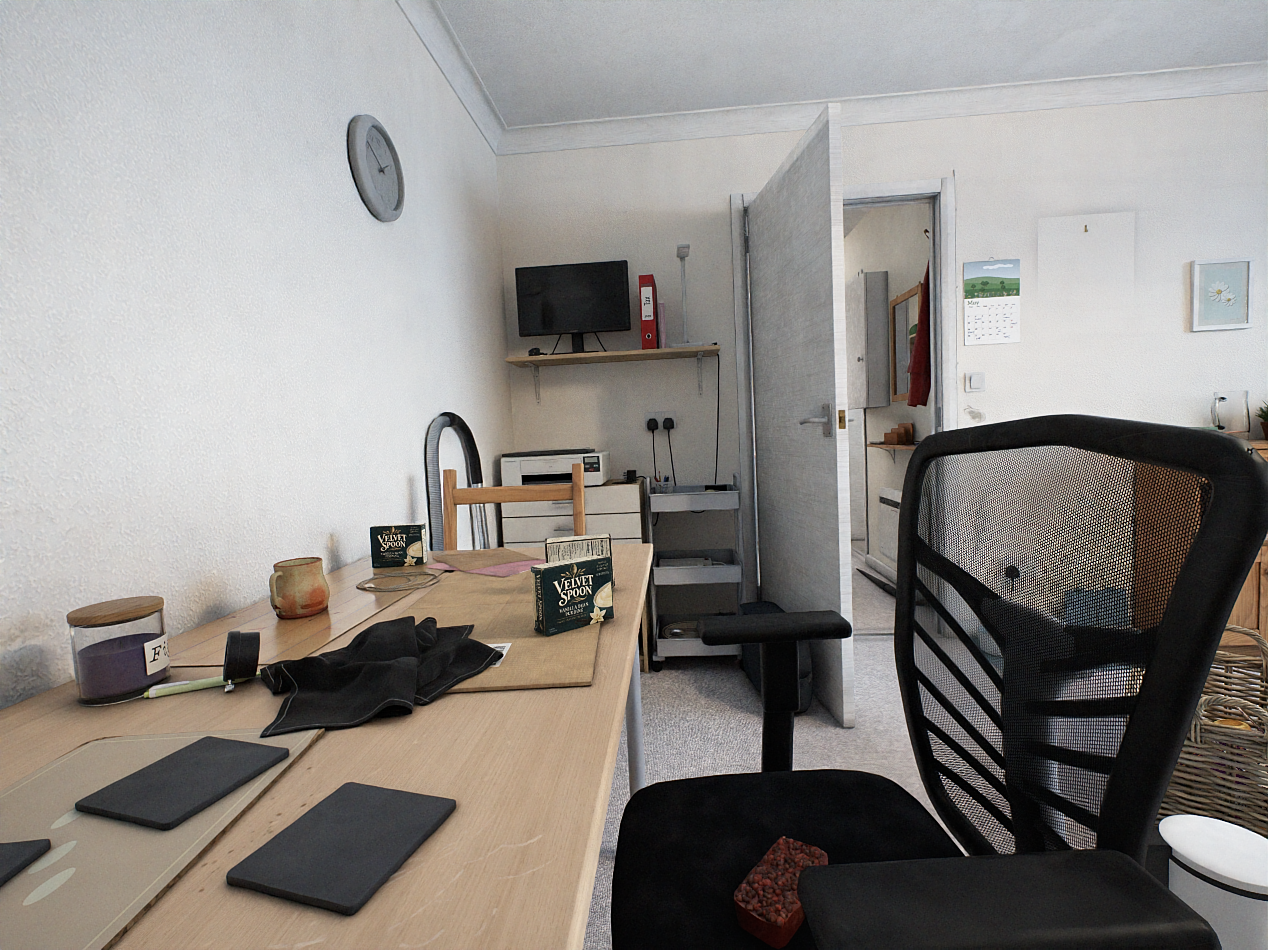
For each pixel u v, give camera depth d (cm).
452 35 197.9
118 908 33.8
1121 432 56.4
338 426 133.2
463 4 185.3
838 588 190.5
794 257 211.4
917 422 322.2
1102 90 247.6
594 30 200.1
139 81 86.1
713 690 226.5
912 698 86.8
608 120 256.3
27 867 37.6
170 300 89.8
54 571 71.4
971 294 258.3
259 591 106.0
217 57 101.5
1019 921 37.4
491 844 38.2
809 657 199.3
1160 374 255.9
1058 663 60.7
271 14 116.3
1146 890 39.4
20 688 67.2
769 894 63.5
